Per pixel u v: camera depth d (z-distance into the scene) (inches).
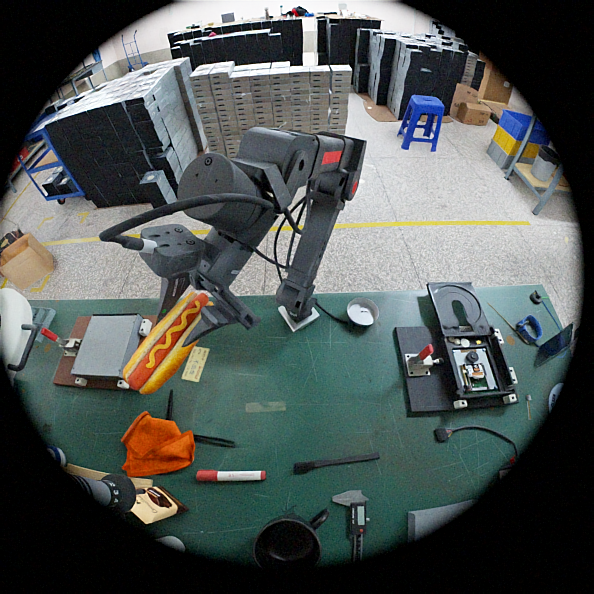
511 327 24.67
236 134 83.84
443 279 63.44
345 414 21.34
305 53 218.04
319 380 23.19
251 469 19.23
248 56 124.65
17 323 13.46
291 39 136.26
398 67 108.97
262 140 10.62
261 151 10.61
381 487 17.87
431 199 82.15
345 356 24.35
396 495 17.41
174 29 197.82
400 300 27.56
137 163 76.13
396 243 71.46
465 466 17.95
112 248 77.25
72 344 24.56
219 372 24.11
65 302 29.93
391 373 23.11
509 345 23.57
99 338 24.44
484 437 19.05
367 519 16.41
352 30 129.21
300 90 72.65
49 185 85.72
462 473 17.67
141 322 26.44
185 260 9.19
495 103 127.56
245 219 9.77
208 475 18.45
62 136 66.81
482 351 22.68
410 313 26.57
